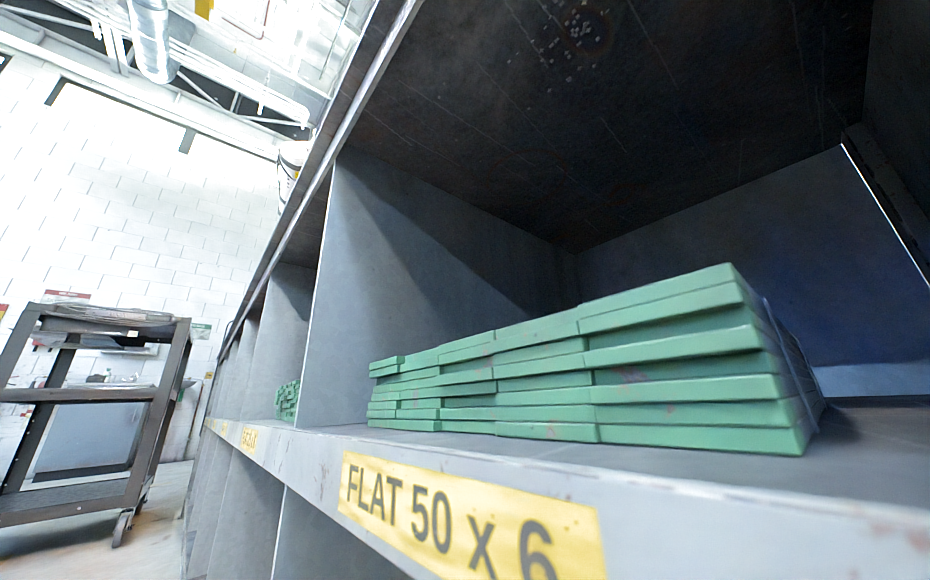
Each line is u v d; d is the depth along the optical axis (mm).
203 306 4324
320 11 3847
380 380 255
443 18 280
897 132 338
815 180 462
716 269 90
